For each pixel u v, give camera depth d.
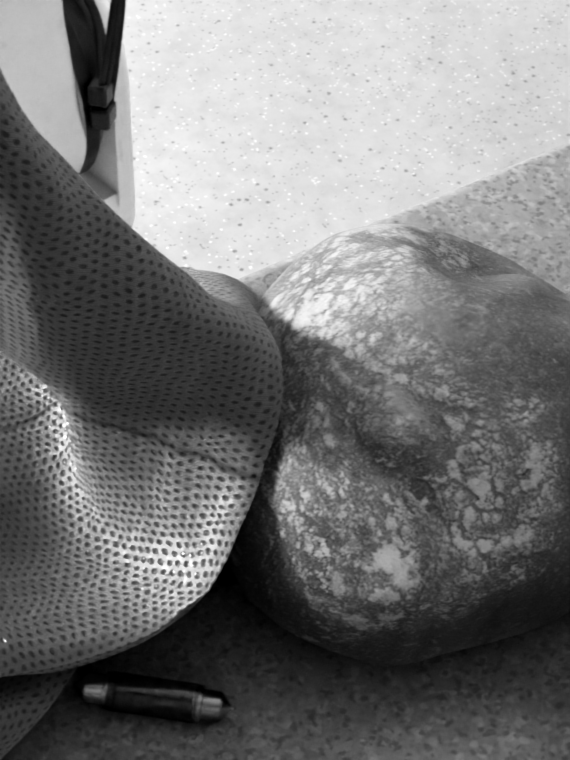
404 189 1.715
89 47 0.822
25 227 0.273
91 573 0.338
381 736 0.333
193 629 0.346
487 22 1.903
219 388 0.313
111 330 0.296
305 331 0.329
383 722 0.335
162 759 0.326
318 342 0.325
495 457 0.314
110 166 0.900
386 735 0.333
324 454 0.315
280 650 0.344
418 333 0.320
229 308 0.313
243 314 0.316
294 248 1.651
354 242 0.346
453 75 1.838
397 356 0.319
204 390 0.315
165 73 1.811
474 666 0.344
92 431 0.331
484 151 1.760
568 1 1.940
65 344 0.303
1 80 0.259
